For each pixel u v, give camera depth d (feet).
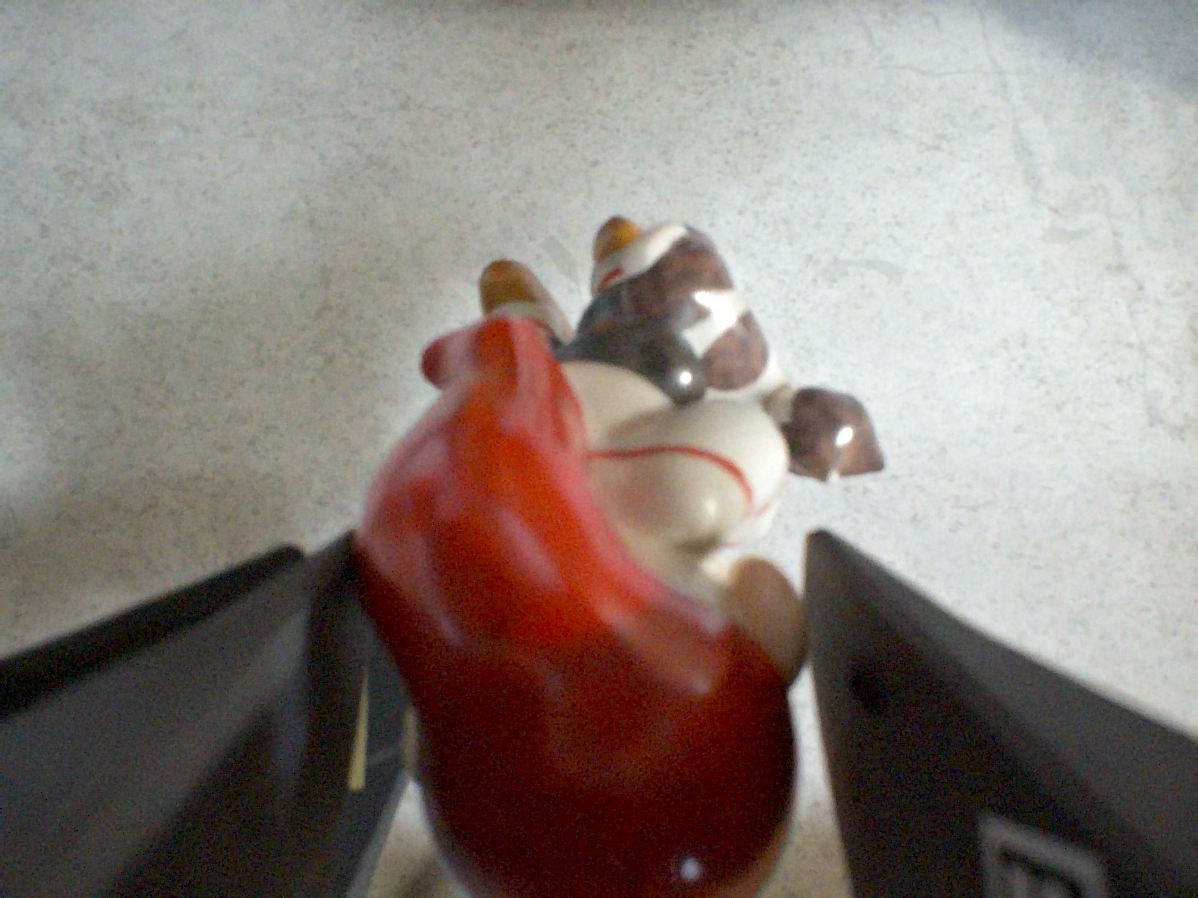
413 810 1.200
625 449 0.338
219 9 1.472
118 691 0.193
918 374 1.338
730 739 0.246
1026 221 1.394
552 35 1.464
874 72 1.451
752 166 1.413
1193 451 1.313
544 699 0.239
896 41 1.464
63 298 1.359
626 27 1.467
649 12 1.474
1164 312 1.361
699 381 0.430
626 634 0.250
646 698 0.241
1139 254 1.382
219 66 1.448
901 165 1.414
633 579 0.264
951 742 0.203
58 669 0.309
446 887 1.179
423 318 1.354
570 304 1.360
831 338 1.350
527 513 0.260
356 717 0.297
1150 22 1.473
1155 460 1.310
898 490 1.299
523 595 0.245
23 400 1.323
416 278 1.369
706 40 1.463
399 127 1.425
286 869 0.238
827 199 1.401
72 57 1.451
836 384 1.334
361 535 0.279
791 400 0.463
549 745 0.236
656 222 1.391
